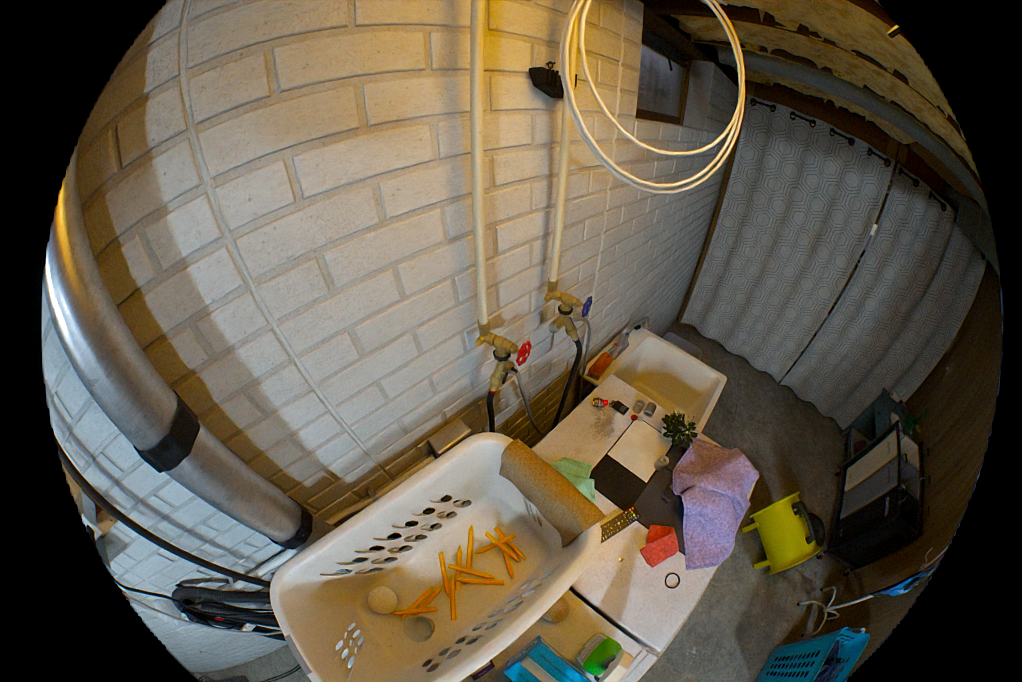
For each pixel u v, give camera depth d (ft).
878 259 3.750
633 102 2.325
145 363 0.571
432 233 1.672
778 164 4.782
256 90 0.659
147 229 0.554
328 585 1.415
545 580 1.472
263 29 0.514
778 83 3.396
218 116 0.606
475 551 2.081
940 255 2.139
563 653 1.485
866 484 3.280
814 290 5.388
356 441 1.993
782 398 6.815
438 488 1.916
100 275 0.341
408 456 2.529
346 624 1.308
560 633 1.626
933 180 1.780
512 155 1.772
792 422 6.162
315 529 1.538
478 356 2.577
